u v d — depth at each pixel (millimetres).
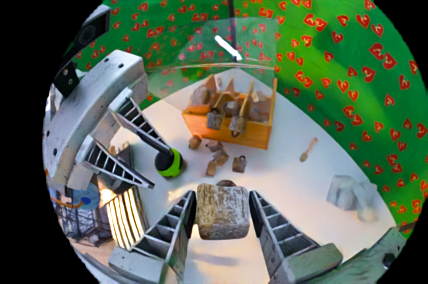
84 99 56
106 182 278
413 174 129
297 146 415
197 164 404
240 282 211
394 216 196
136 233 245
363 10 91
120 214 272
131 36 309
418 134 104
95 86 63
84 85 58
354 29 154
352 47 194
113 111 76
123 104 84
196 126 407
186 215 65
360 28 137
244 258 250
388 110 184
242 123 305
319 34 251
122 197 307
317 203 309
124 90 85
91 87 61
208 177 379
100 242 702
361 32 143
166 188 363
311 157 389
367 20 104
